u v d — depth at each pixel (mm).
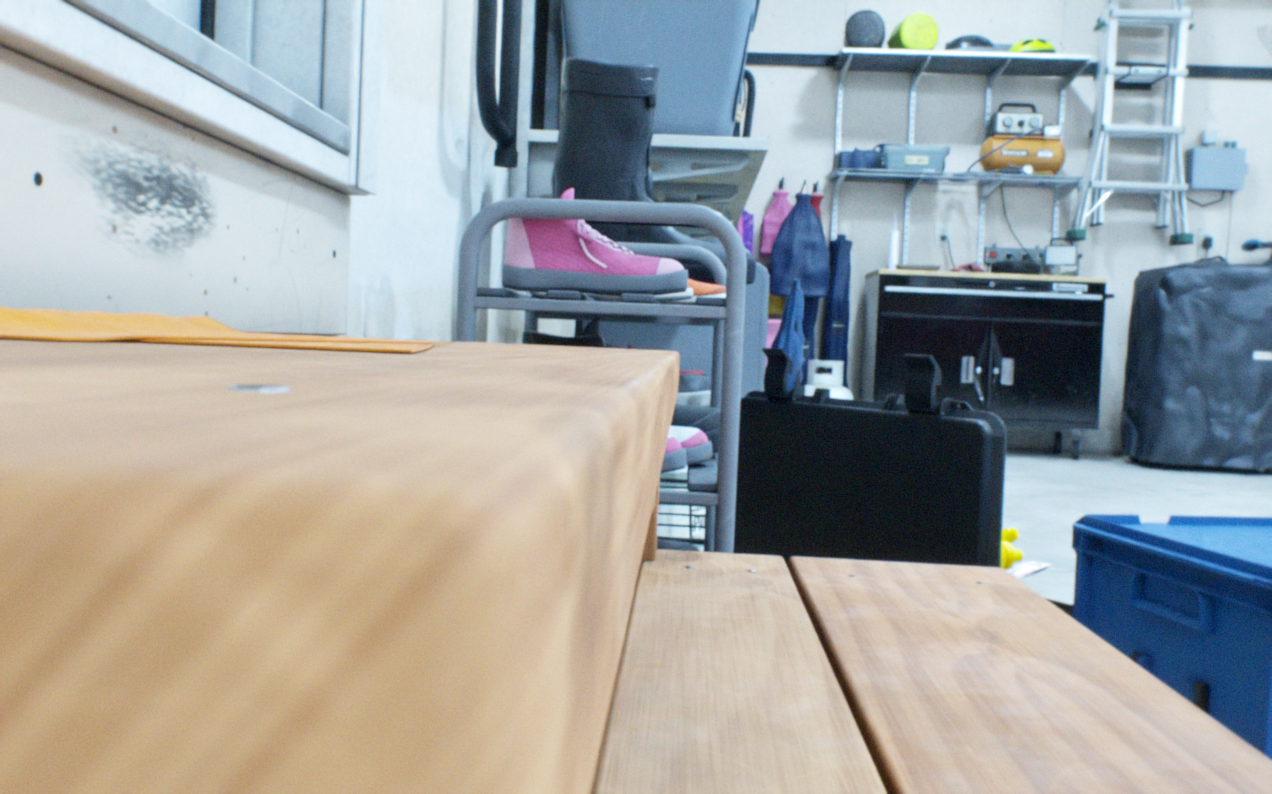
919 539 1488
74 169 543
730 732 510
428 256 1326
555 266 1045
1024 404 5726
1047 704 570
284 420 83
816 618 742
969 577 888
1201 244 6154
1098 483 4692
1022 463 5434
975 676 614
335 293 951
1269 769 491
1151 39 6146
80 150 548
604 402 132
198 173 679
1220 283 5321
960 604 790
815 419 1645
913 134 6211
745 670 609
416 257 1268
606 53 1893
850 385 6297
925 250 6252
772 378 1703
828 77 6259
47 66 517
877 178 6258
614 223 1476
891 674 611
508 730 51
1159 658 1198
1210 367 5295
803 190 6284
